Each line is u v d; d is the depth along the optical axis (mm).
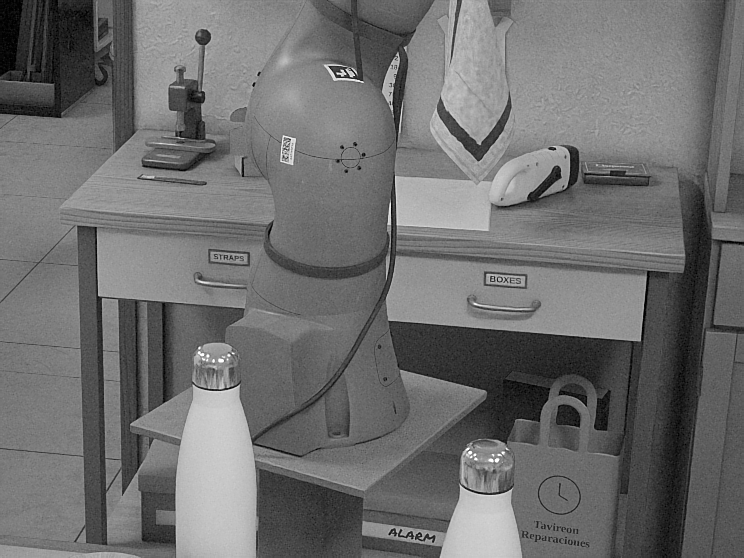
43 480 3771
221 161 2957
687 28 2944
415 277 2676
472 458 1278
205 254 2712
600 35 2969
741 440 2851
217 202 2744
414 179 2896
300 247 2005
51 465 3840
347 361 2046
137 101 3126
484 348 3165
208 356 1434
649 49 2965
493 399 3198
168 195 2769
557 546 2918
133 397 3324
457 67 2557
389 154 1994
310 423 2051
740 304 2765
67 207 2696
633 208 2789
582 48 2981
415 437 2106
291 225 1997
